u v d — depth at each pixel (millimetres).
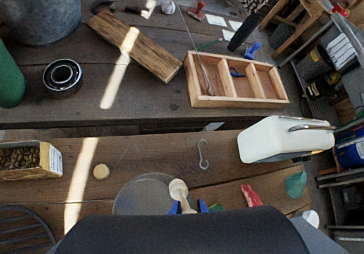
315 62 1556
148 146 419
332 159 1807
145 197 370
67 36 472
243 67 651
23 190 291
